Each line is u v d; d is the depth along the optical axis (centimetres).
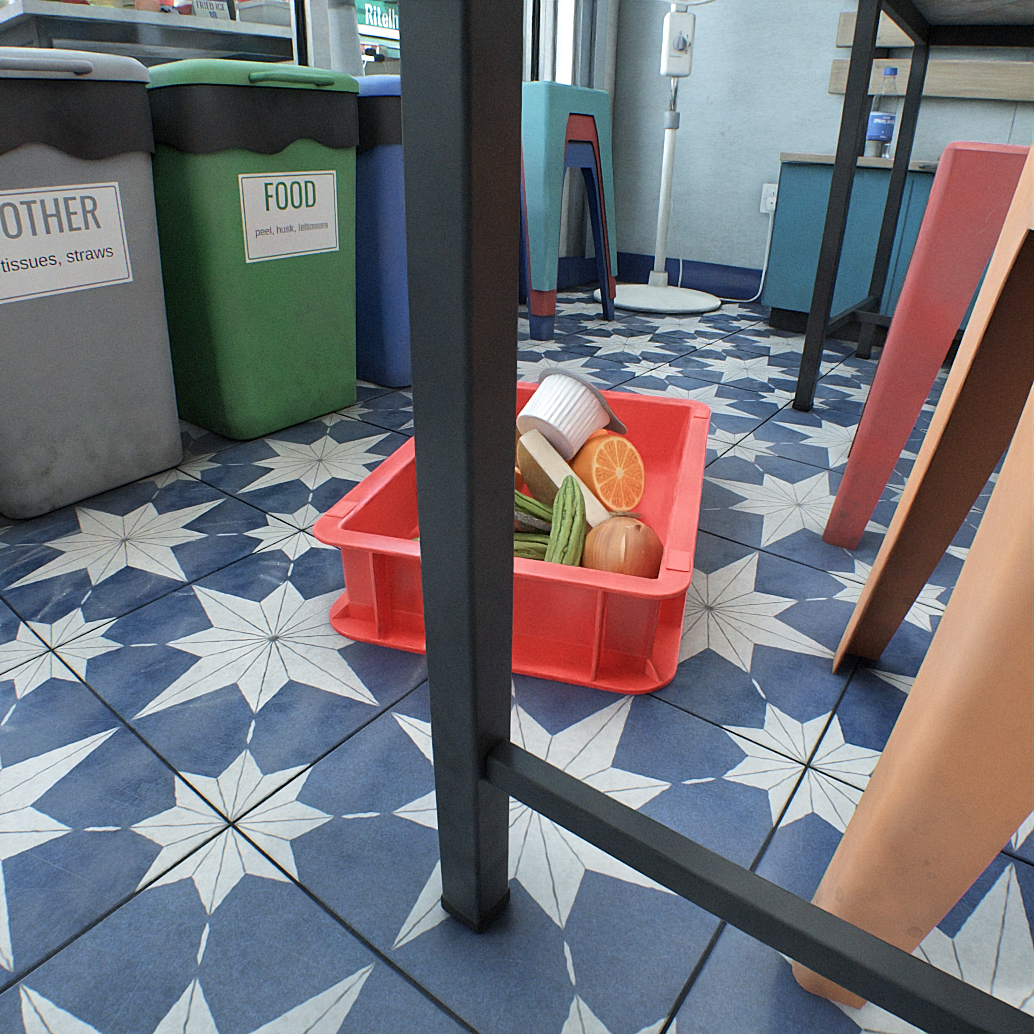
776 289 182.2
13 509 83.5
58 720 54.6
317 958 38.7
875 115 169.4
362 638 65.1
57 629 65.3
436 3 19.8
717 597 72.9
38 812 46.5
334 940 39.7
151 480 95.6
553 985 37.7
